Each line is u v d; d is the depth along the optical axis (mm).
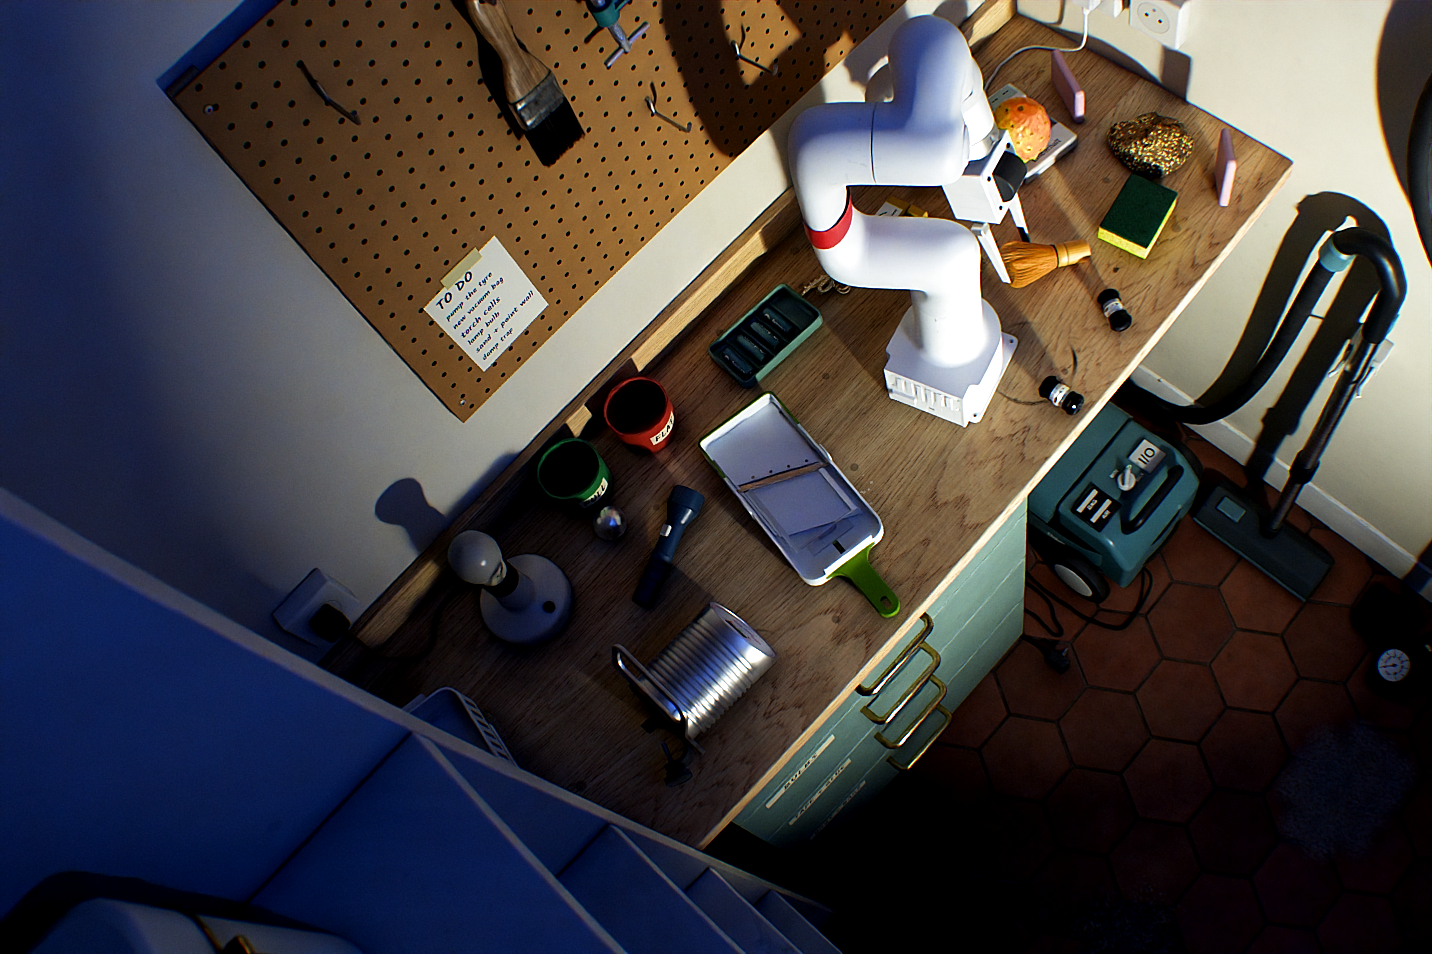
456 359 1281
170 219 934
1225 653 2115
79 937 394
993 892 2034
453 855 568
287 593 1334
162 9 813
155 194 909
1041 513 2136
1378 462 1879
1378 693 2007
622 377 1548
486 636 1480
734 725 1361
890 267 1261
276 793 545
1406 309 1540
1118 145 1549
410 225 1114
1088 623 2203
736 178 1496
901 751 1970
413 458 1363
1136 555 2075
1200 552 2207
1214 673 2104
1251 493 2230
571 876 888
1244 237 1725
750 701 1369
